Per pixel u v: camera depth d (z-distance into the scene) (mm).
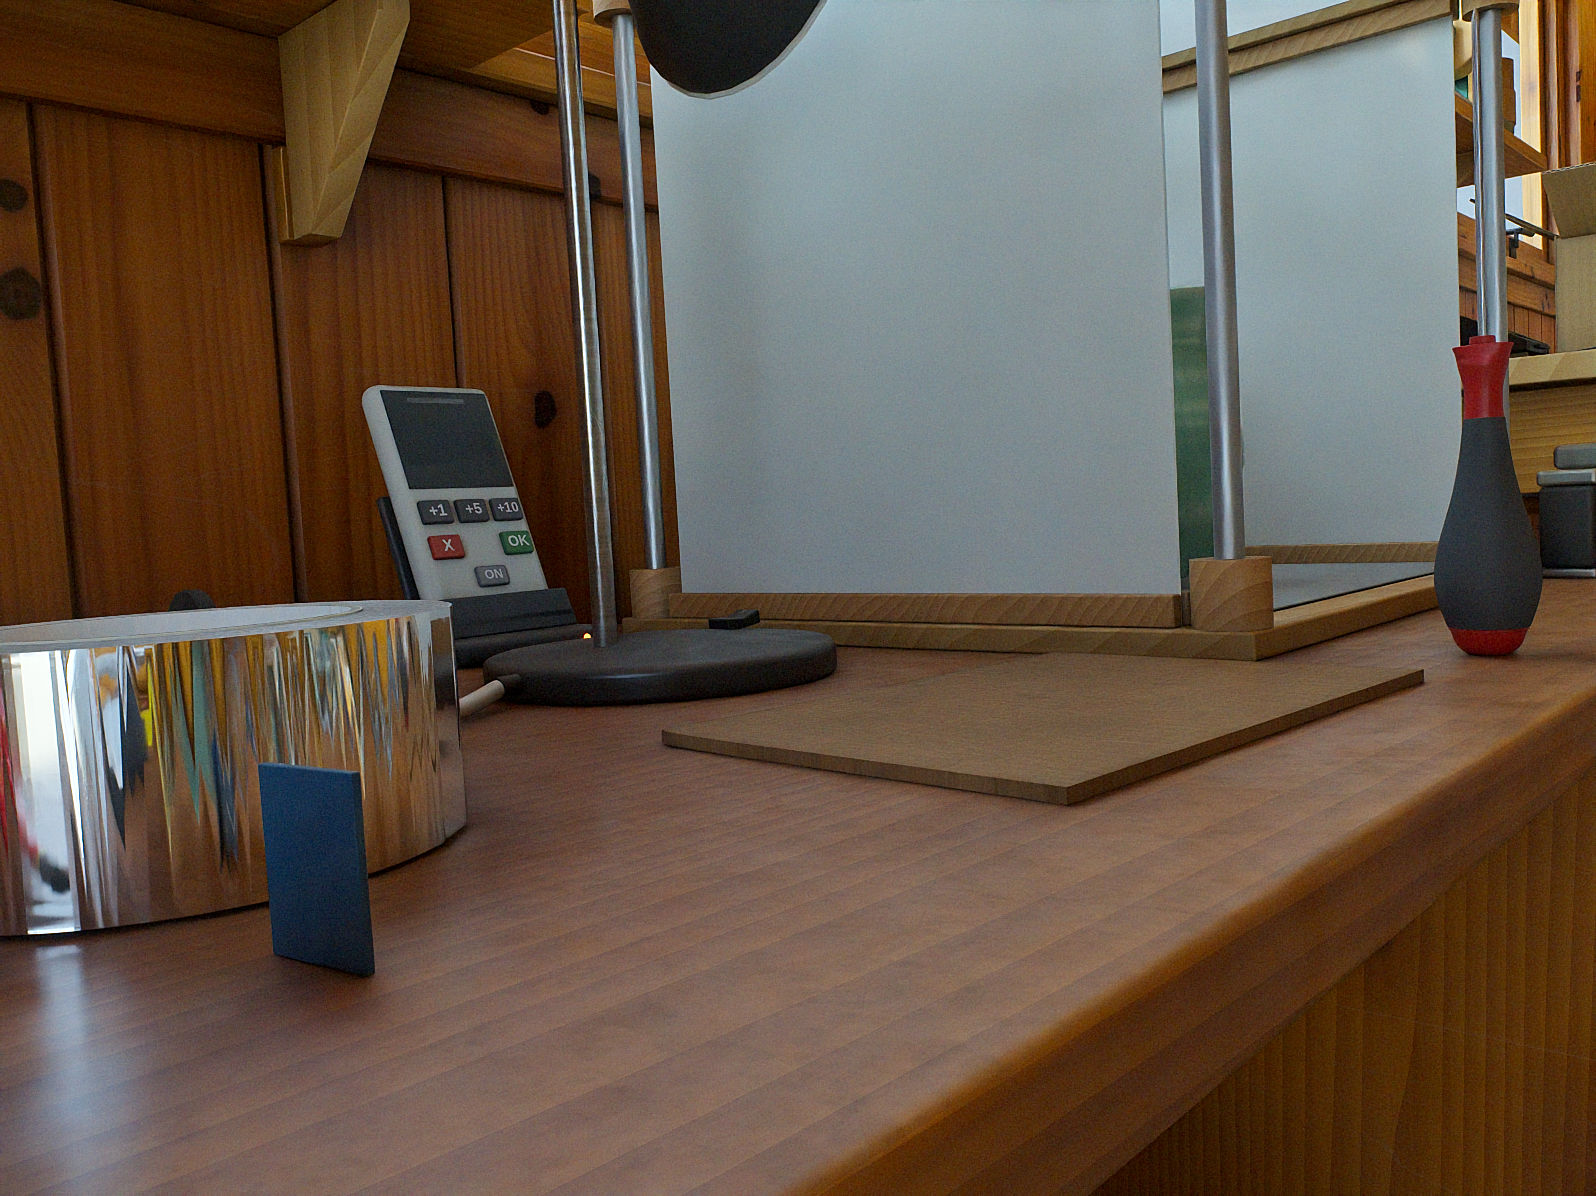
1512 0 788
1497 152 803
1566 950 599
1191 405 702
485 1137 146
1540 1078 611
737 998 183
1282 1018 218
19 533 613
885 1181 139
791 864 252
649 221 905
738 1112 148
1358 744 336
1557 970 603
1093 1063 171
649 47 599
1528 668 449
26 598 615
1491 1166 629
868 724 384
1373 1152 667
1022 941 200
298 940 209
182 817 234
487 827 297
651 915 224
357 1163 141
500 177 799
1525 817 337
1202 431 701
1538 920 606
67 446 630
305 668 246
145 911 232
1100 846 252
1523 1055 615
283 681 243
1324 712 379
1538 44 2956
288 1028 181
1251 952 209
